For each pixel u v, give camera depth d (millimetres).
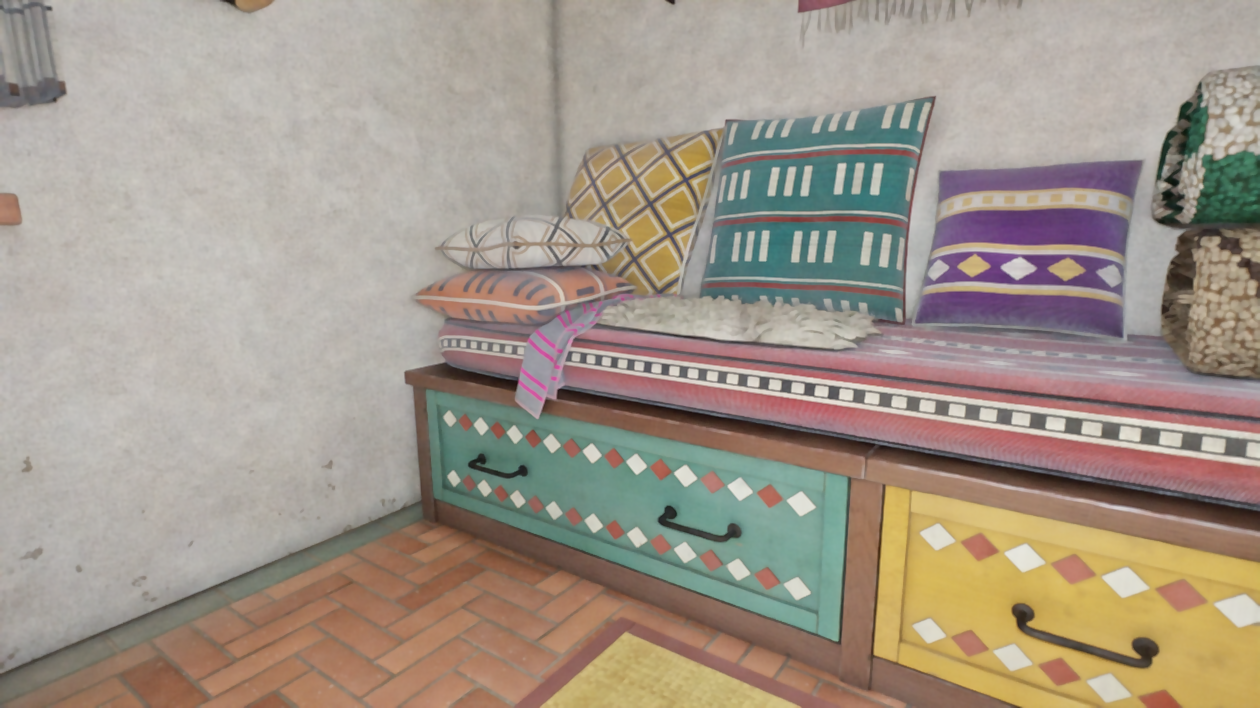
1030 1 1093
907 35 1208
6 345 876
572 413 1064
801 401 847
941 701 809
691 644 958
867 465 794
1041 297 999
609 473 1065
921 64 1203
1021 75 1117
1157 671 672
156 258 1006
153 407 1024
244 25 1075
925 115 1157
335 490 1298
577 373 1069
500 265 1179
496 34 1517
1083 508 670
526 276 1173
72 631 969
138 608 1037
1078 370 781
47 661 932
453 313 1230
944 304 1080
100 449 973
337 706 839
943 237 1107
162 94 991
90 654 946
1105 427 665
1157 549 649
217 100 1053
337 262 1251
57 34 885
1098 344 947
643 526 1042
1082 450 678
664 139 1435
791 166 1233
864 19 1185
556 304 1138
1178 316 791
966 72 1163
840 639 887
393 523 1364
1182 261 852
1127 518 649
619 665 905
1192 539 622
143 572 1037
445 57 1407
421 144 1379
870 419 801
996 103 1144
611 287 1291
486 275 1206
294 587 1122
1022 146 1132
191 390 1066
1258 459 599
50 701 852
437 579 1144
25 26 781
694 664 906
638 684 867
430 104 1388
